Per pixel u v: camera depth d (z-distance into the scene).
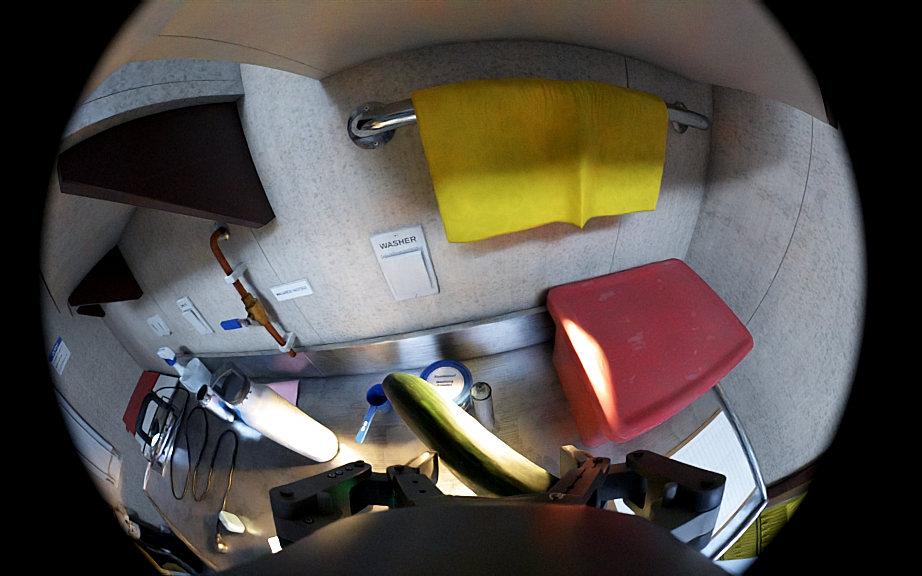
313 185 0.267
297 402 0.430
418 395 0.156
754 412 0.151
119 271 0.202
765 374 0.150
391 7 0.086
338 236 0.316
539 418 0.347
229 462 0.277
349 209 0.295
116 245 0.187
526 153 0.203
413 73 0.205
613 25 0.100
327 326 0.419
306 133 0.226
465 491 0.270
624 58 0.183
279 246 0.310
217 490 0.205
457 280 0.382
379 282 0.370
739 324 0.188
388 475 0.078
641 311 0.283
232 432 0.342
